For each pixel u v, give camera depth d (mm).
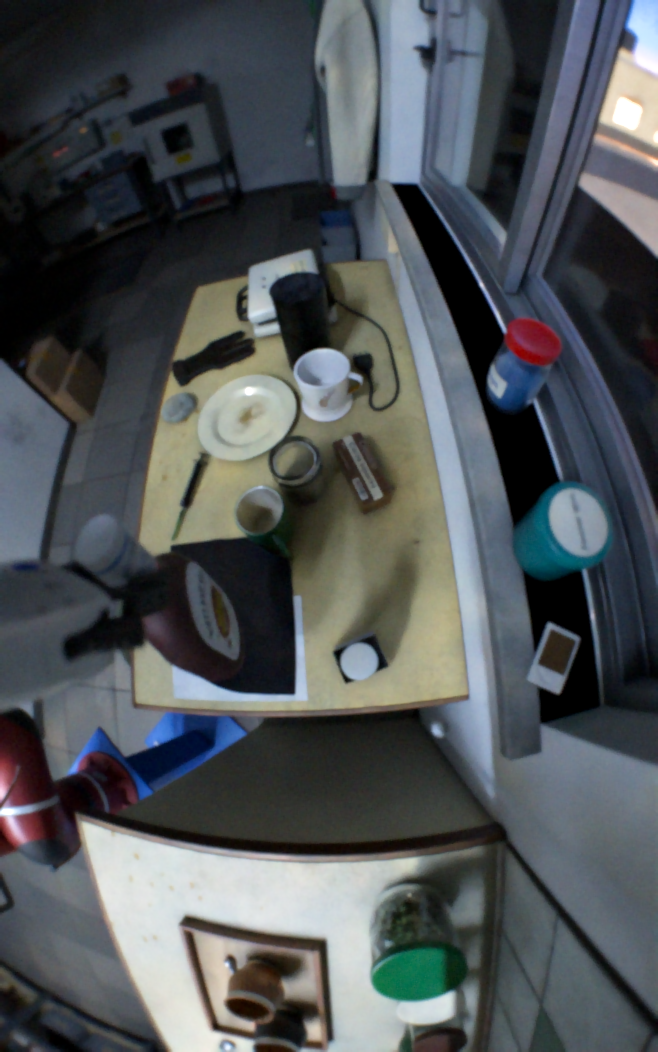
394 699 515
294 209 2323
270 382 688
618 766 157
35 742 381
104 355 1832
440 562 579
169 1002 196
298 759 761
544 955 150
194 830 373
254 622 557
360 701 516
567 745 223
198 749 1038
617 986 62
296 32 940
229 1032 170
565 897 169
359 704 515
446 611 554
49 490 1437
